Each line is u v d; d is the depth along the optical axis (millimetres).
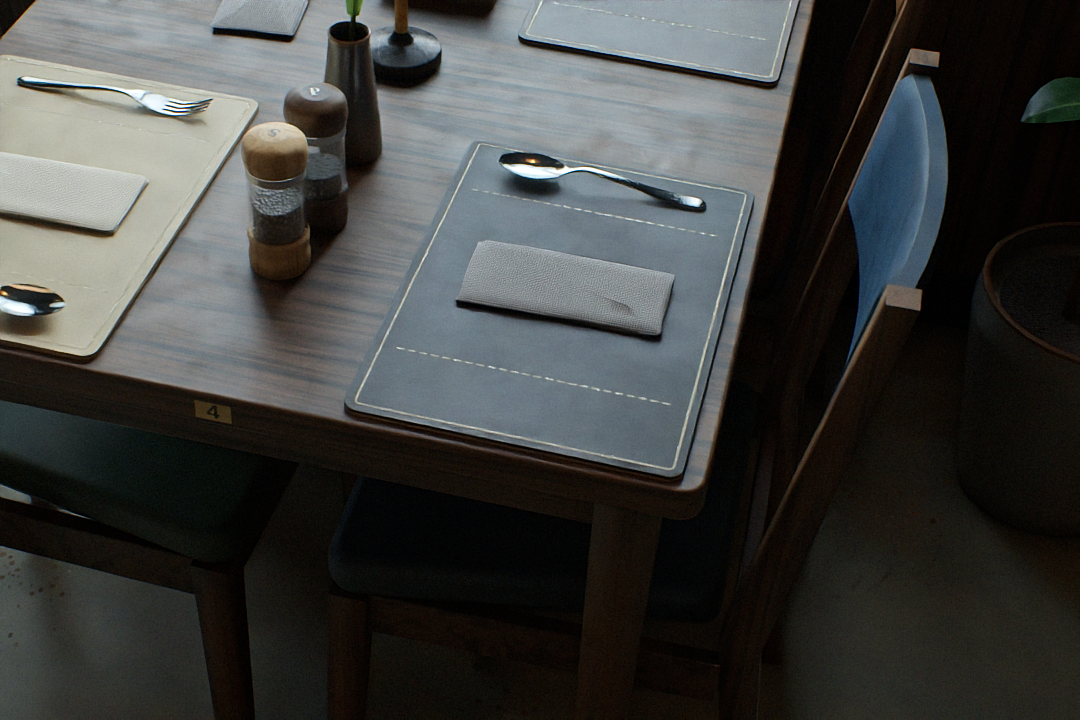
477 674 2115
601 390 1386
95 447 1720
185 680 2083
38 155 1580
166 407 1382
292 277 1476
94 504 1685
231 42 1753
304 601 2186
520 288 1466
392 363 1395
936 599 2250
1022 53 2355
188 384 1370
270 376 1383
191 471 1703
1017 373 2173
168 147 1601
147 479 1692
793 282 1953
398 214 1553
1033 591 2270
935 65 1587
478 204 1563
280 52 1744
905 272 1365
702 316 1462
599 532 1410
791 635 2190
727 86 1745
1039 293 2262
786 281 1966
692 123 1691
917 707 2117
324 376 1387
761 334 2008
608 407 1371
